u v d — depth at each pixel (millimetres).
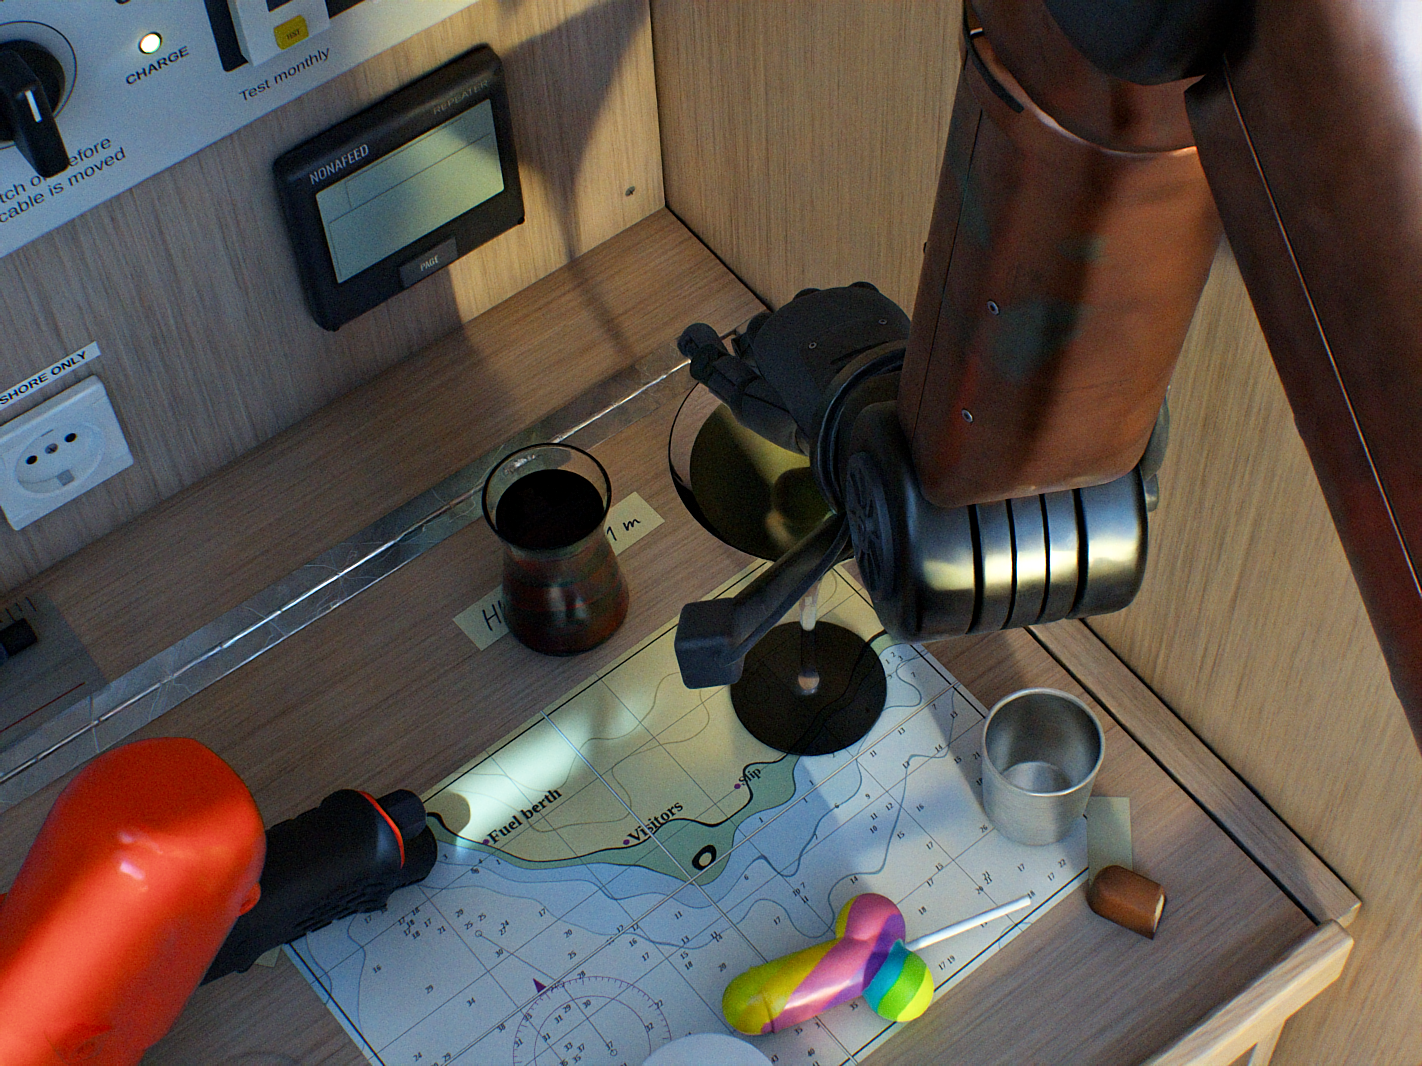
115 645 1103
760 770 1057
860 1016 993
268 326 1109
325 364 1153
